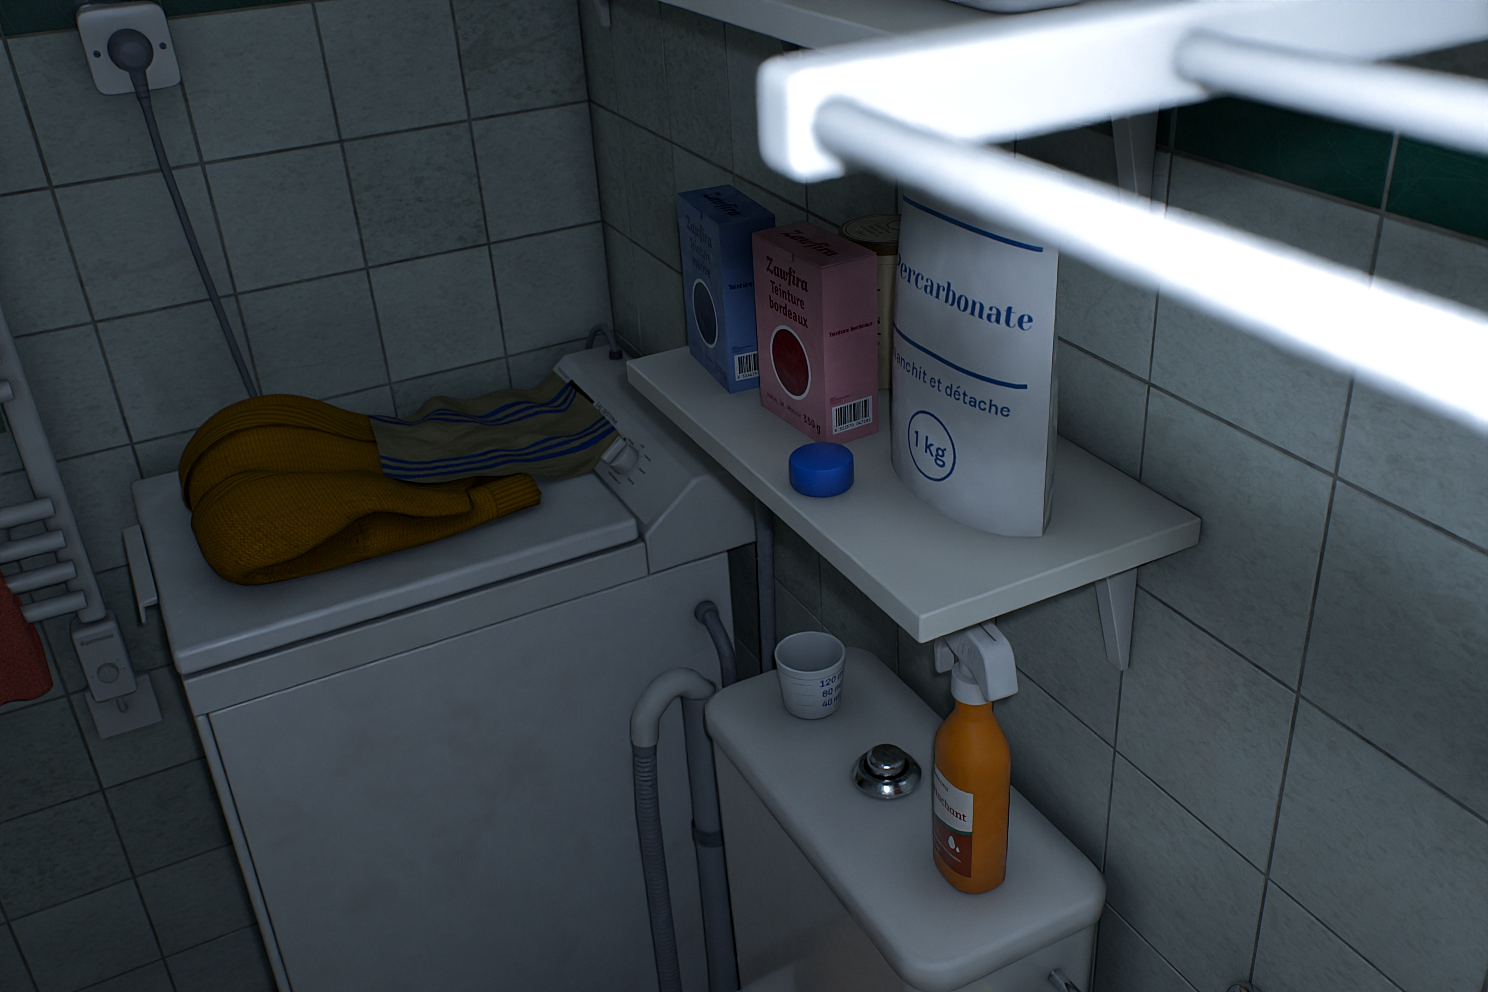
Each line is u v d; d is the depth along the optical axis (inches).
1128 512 34.66
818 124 9.47
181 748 69.99
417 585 52.95
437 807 57.63
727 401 41.76
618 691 59.49
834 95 9.53
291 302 63.18
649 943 66.87
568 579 55.88
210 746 51.64
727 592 59.98
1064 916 40.64
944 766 39.66
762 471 37.67
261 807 53.75
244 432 56.53
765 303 39.29
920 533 34.32
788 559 58.74
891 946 40.04
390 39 60.42
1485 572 27.27
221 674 50.62
